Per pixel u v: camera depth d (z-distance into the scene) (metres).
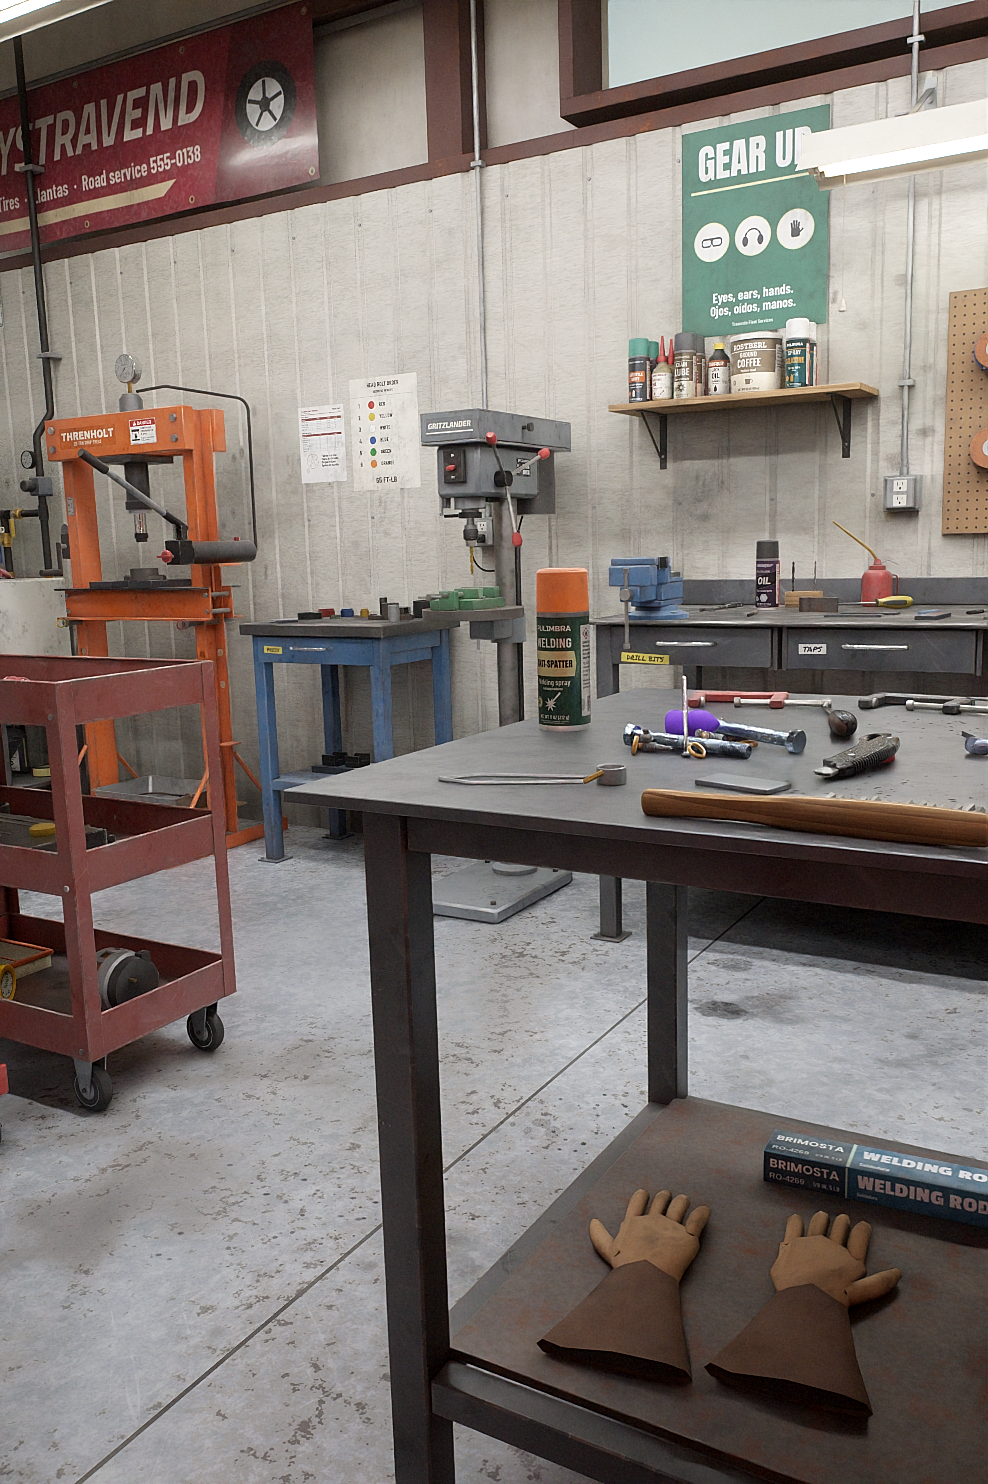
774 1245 1.453
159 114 4.610
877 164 3.085
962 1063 2.502
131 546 5.071
